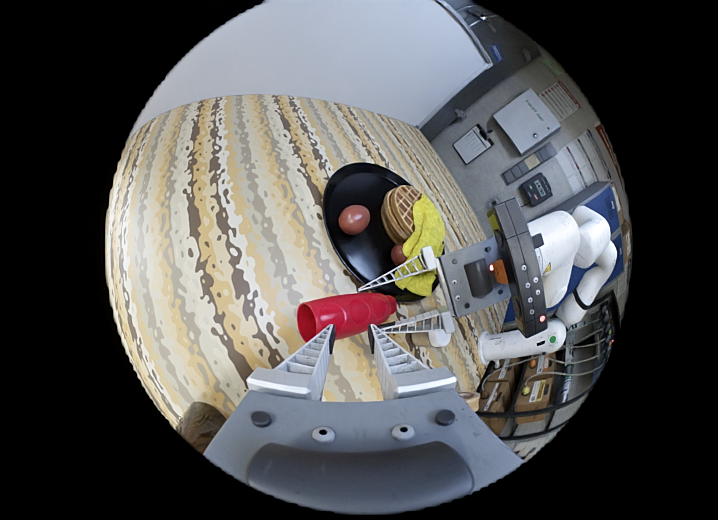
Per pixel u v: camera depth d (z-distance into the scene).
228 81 0.277
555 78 0.373
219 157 0.276
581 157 0.583
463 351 0.460
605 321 0.389
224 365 0.178
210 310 0.197
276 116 0.400
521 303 0.119
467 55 0.465
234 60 0.221
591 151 0.460
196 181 0.235
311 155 0.416
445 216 0.684
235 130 0.314
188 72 0.127
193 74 0.153
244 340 0.211
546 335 0.327
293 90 0.452
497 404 0.722
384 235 0.447
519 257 0.121
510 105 0.822
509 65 0.579
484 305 0.179
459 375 0.416
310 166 0.402
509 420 0.728
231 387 0.168
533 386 0.633
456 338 0.462
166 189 0.190
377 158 0.572
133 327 0.081
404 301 0.379
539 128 0.732
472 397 0.272
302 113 0.462
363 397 0.269
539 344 0.338
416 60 0.488
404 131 0.829
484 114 1.102
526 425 0.535
